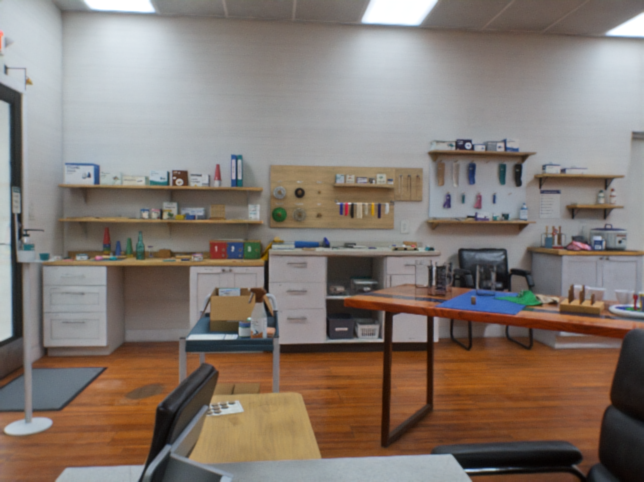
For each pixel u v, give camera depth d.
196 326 2.470
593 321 2.183
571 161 5.251
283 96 4.936
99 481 0.869
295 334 4.457
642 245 5.457
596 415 3.160
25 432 2.791
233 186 4.668
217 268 4.403
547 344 4.925
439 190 5.108
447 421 3.041
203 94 4.860
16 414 3.075
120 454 2.575
